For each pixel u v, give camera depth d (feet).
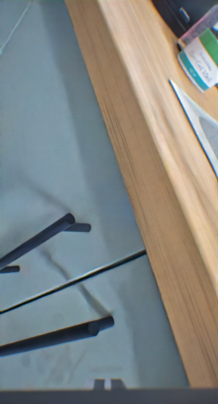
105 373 0.675
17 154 1.164
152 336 0.600
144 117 0.622
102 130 0.811
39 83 1.118
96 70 0.768
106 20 0.772
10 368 0.969
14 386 0.936
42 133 1.046
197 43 1.312
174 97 0.921
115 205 0.732
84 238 0.798
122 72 0.693
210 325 0.457
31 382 0.874
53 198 0.935
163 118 0.704
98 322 0.644
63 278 0.838
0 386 0.997
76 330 0.591
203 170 0.744
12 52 1.352
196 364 0.463
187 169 0.645
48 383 0.817
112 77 0.717
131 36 0.890
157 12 1.792
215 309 0.455
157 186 0.571
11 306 1.026
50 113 1.026
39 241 0.747
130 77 0.675
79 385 0.729
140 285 0.641
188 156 0.703
